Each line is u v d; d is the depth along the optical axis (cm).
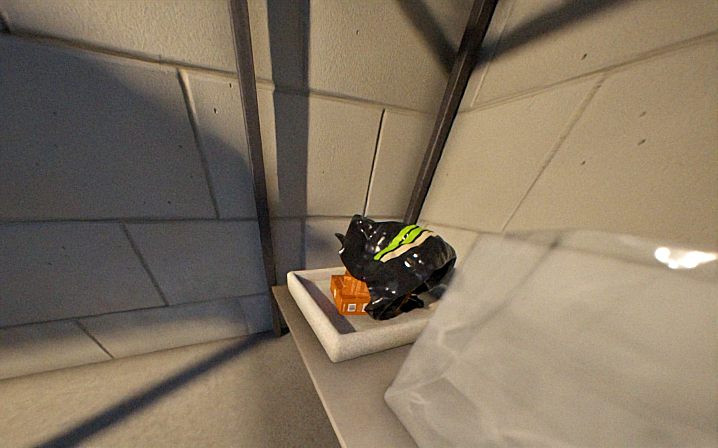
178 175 35.3
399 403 24.1
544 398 25.5
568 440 21.2
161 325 52.9
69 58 25.1
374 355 31.0
